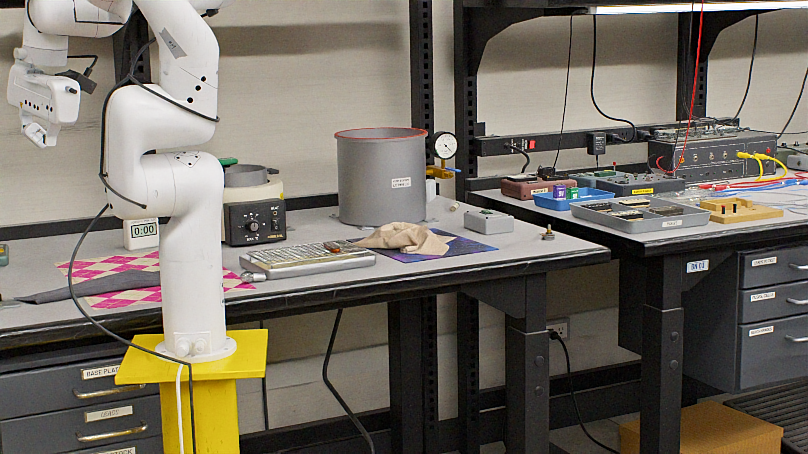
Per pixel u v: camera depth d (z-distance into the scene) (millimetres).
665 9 2808
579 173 3094
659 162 3109
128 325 1956
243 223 2430
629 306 3011
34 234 2583
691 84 3351
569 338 3429
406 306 2942
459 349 3201
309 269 2188
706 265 2588
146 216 1733
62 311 1977
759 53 3621
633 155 3475
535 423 2446
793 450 3140
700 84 3365
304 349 3106
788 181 3063
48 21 1918
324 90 3005
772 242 2670
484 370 3371
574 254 2338
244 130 2928
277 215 2460
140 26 2681
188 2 1647
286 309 2163
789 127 3728
